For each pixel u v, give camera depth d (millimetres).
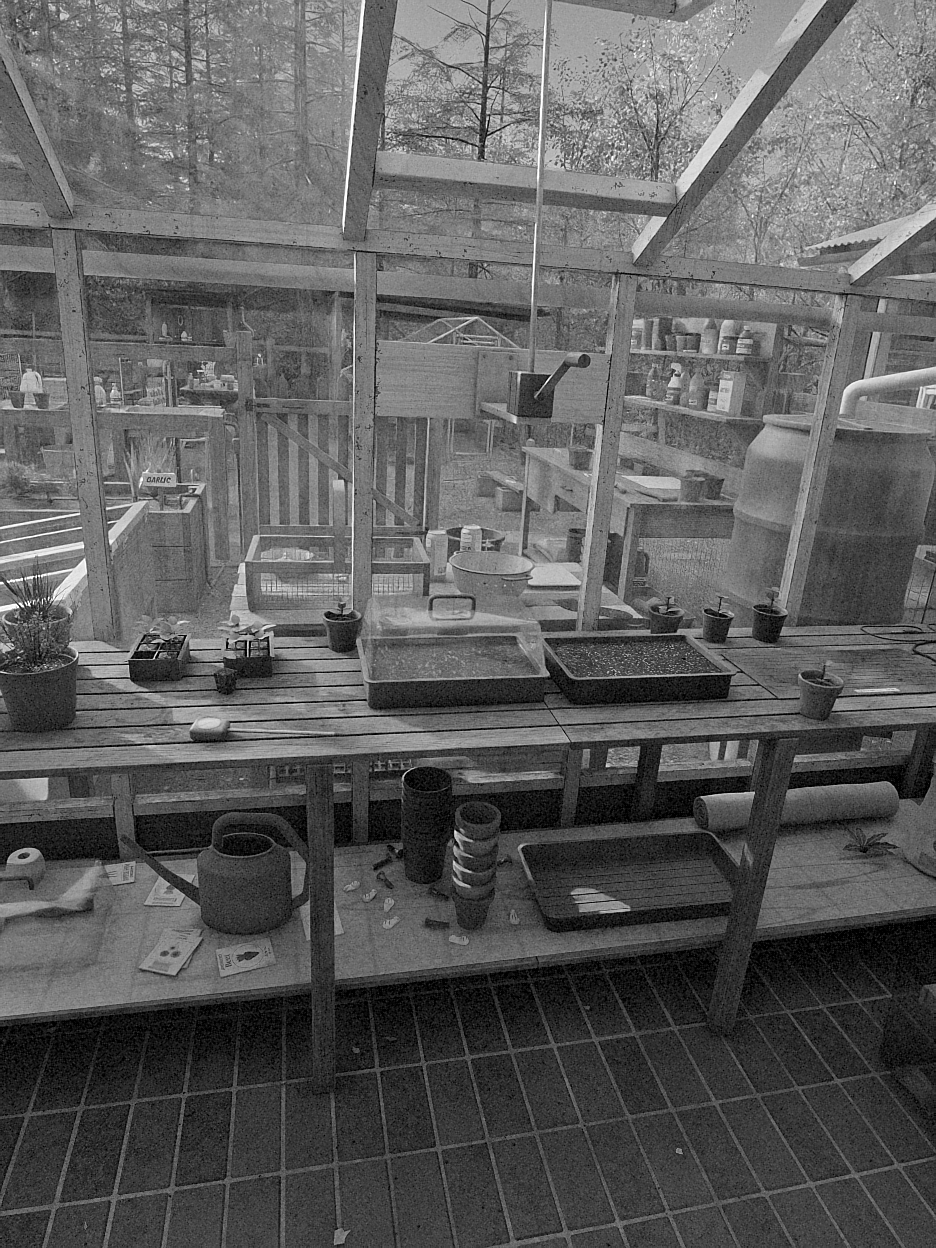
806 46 1186
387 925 1774
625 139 13242
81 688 1565
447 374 1777
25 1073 1638
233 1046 1738
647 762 2191
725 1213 1455
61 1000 1529
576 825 2204
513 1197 1461
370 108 1279
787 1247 1399
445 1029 1816
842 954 2120
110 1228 1367
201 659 1736
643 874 2007
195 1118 1570
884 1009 1942
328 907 1482
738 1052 1799
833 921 1882
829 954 2118
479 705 1599
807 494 2078
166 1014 1807
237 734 1427
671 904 1818
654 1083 1712
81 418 1650
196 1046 1732
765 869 1684
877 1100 1696
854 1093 1710
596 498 1954
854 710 1686
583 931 1803
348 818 2140
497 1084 1688
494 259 1714
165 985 1582
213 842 1708
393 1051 1752
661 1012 1900
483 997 1914
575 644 1821
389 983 1641
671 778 2299
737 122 1344
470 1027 1827
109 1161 1477
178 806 2002
